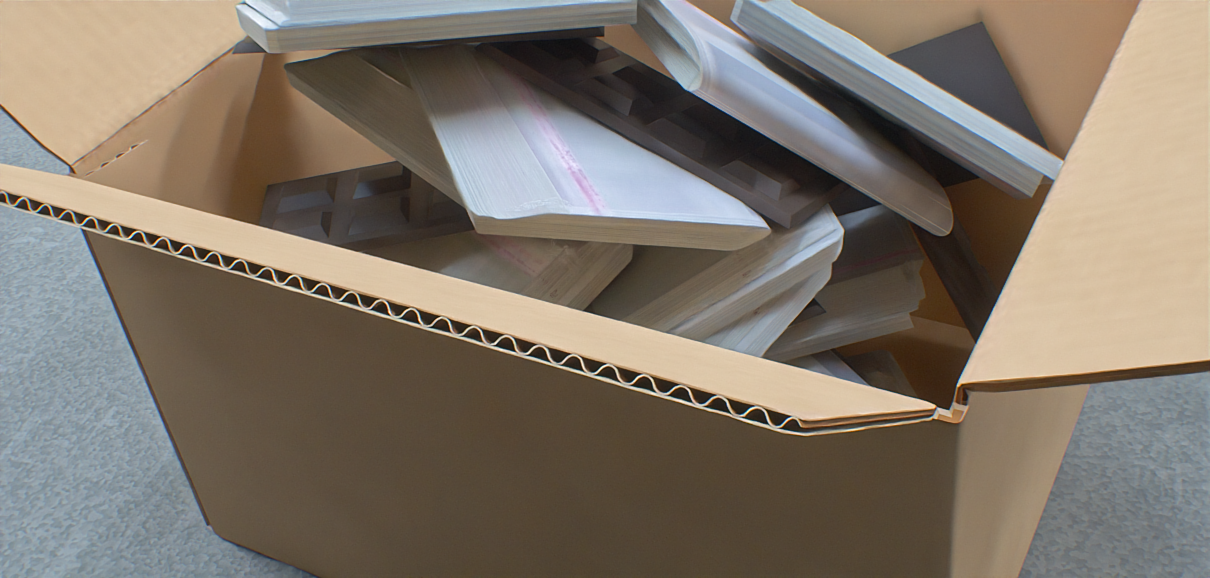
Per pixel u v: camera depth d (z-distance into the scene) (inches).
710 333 18.92
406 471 18.61
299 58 22.13
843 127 18.36
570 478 16.86
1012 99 20.91
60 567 22.68
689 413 15.03
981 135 17.62
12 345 27.57
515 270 19.47
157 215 14.06
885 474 14.12
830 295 20.77
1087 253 14.02
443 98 18.62
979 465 14.80
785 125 17.76
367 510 19.79
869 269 20.93
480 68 19.25
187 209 16.85
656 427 15.45
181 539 22.90
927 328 24.53
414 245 21.01
